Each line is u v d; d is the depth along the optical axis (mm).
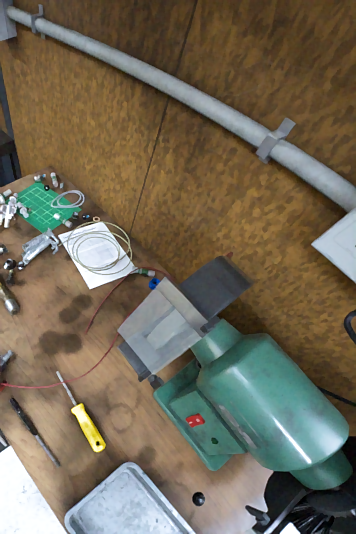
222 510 370
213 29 220
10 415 433
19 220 592
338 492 239
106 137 442
